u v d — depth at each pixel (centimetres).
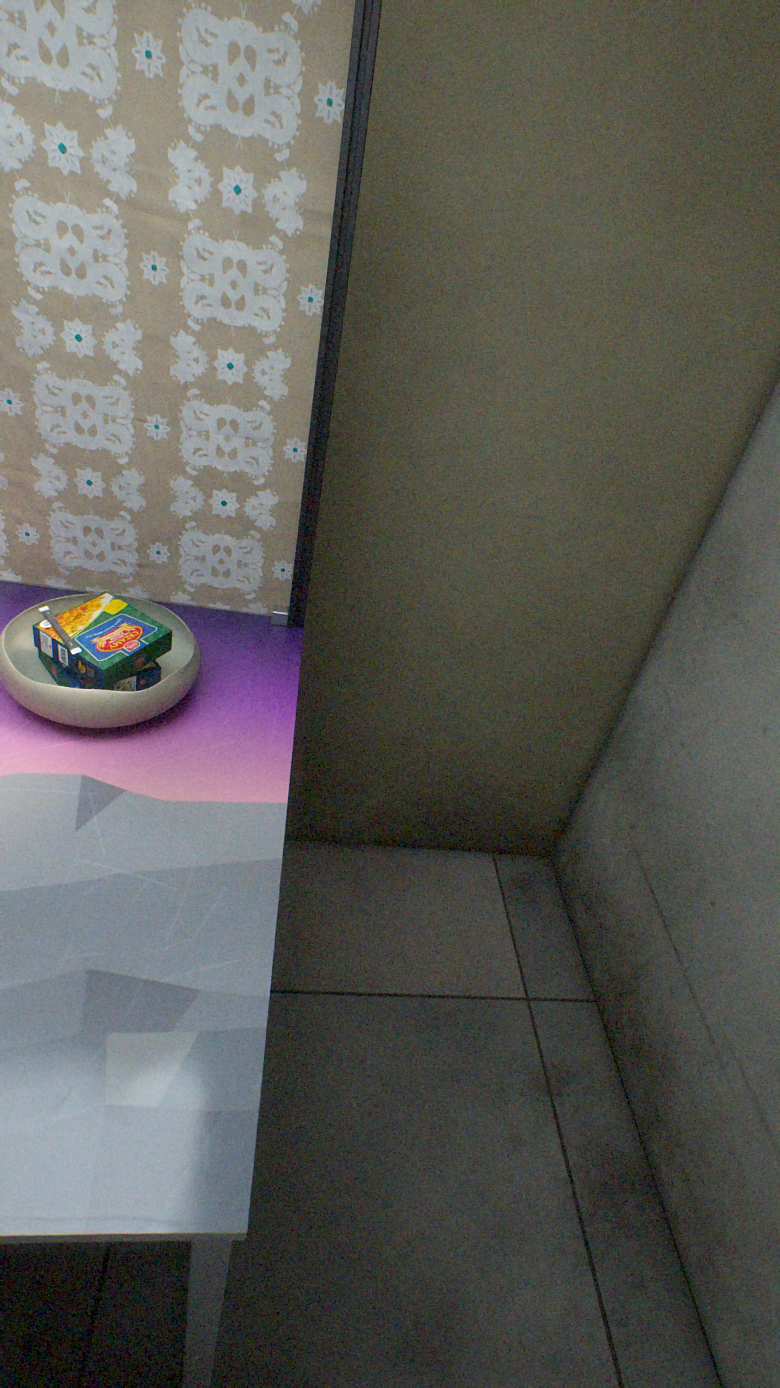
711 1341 129.5
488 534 152.5
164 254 95.7
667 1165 146.5
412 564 155.6
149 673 104.1
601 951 182.7
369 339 127.6
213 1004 70.1
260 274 97.6
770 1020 122.2
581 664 175.6
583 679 178.5
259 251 96.0
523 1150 150.0
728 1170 128.8
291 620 127.8
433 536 151.9
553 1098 160.1
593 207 117.9
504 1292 130.1
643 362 133.3
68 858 80.6
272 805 92.9
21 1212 54.5
